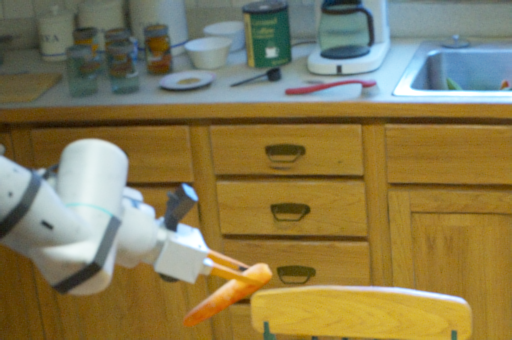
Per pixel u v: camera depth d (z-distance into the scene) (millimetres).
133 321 3823
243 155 3528
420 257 3573
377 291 2401
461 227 3509
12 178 1789
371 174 3509
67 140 3601
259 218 3602
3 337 3953
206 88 3578
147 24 3839
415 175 3468
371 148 3476
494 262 3536
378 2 3673
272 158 3517
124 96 3573
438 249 3549
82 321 3864
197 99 3494
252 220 3609
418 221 3528
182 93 3553
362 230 3563
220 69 3734
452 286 3590
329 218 3565
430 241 3543
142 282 3760
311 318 2444
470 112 3339
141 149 3573
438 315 2388
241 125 3498
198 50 3700
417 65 3632
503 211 3466
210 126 3512
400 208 3515
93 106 3519
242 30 3868
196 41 3803
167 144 3553
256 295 2455
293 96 3457
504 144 3385
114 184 1936
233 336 3783
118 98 3561
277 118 3486
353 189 3515
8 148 3668
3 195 1776
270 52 3684
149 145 3564
